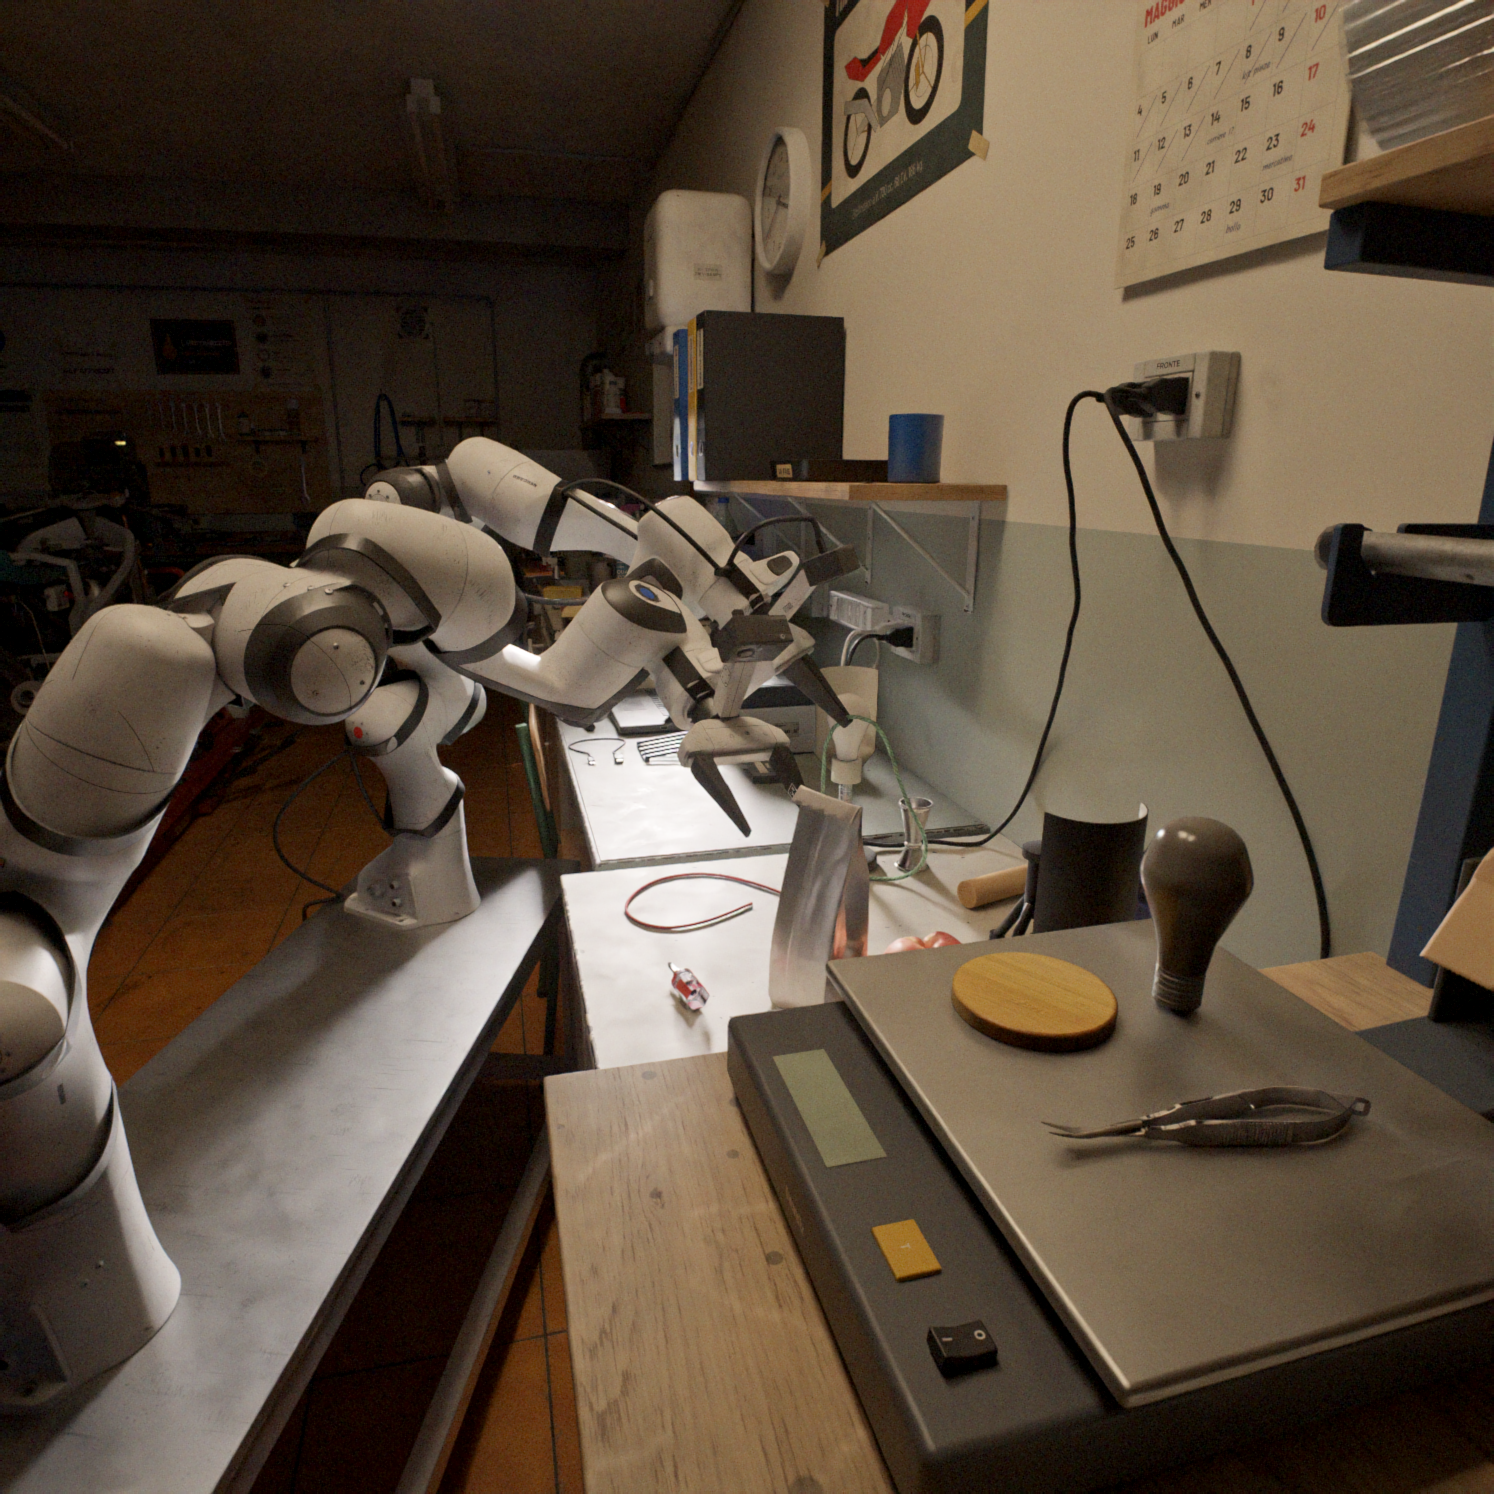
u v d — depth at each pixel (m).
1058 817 0.701
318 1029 1.212
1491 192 0.451
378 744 1.364
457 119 3.292
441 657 0.912
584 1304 0.418
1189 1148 0.413
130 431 5.320
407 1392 1.315
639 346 4.276
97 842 0.655
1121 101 1.026
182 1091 1.084
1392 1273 0.345
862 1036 0.537
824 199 1.921
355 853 3.230
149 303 5.202
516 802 3.743
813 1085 0.493
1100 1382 0.327
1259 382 0.872
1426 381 0.712
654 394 4.013
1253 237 0.850
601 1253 0.447
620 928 1.095
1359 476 0.776
